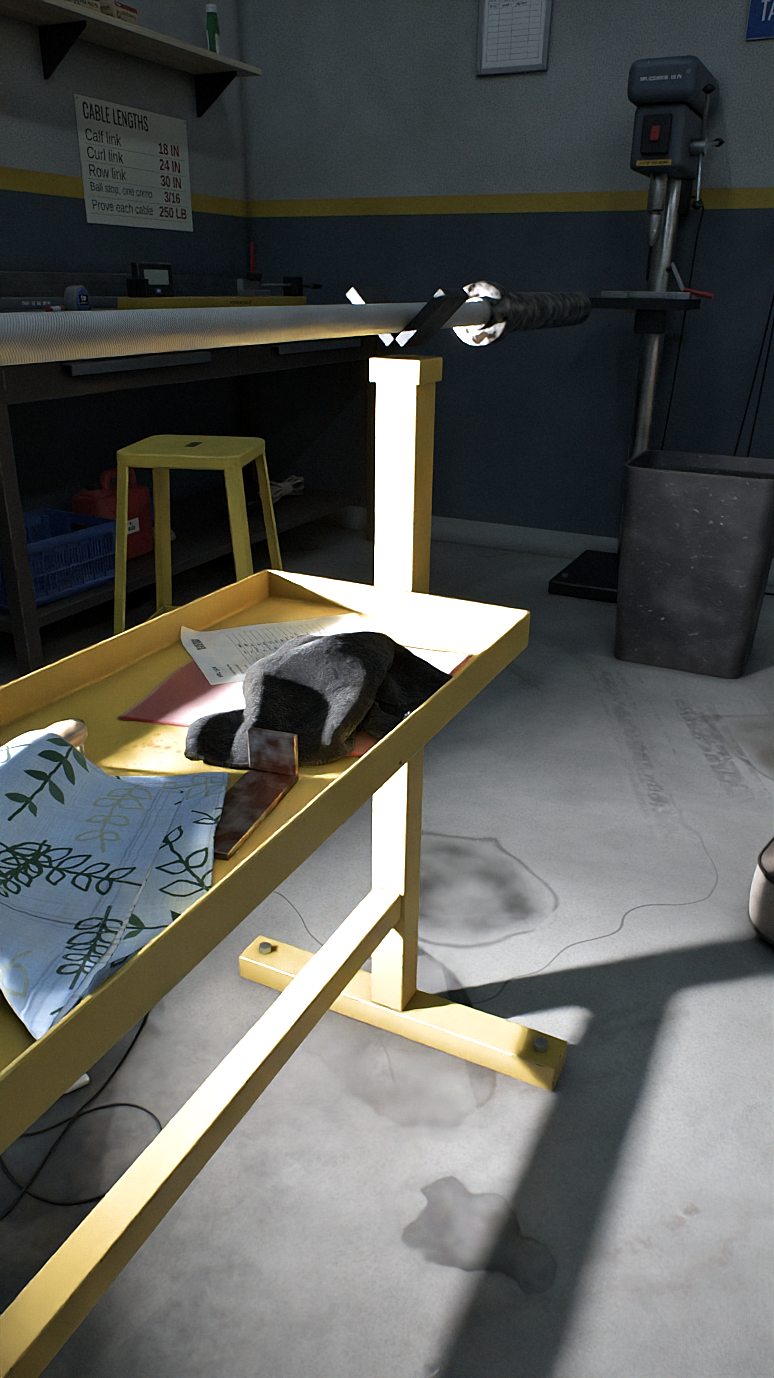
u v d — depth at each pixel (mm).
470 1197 1105
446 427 3751
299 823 622
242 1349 944
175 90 3317
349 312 863
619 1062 1301
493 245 3425
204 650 984
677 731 2274
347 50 3410
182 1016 1370
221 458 1949
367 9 3331
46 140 2870
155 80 3223
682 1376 927
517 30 3139
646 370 3205
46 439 3090
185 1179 877
